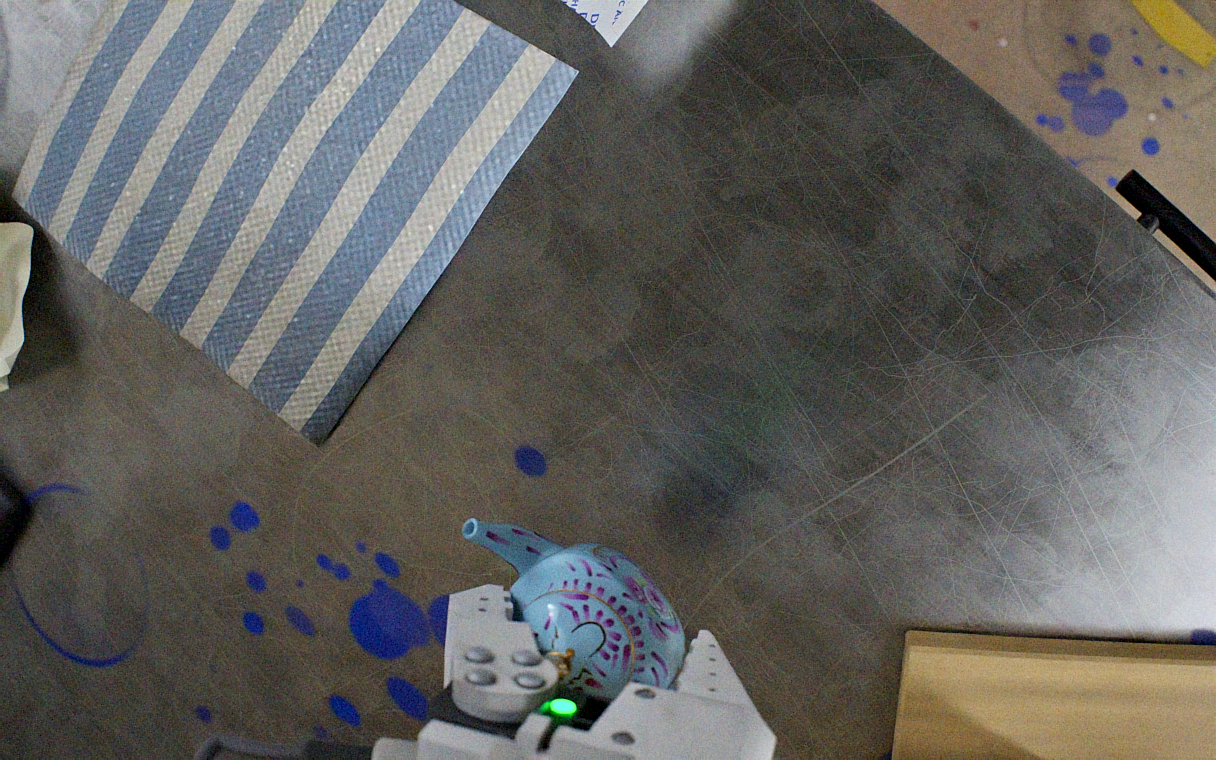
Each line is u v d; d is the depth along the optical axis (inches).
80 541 17.00
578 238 14.12
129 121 15.55
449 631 9.85
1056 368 12.78
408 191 14.52
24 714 18.00
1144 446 12.60
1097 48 41.95
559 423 14.50
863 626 13.79
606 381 14.26
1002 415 13.02
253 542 16.03
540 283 14.33
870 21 12.83
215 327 15.64
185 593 16.52
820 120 13.15
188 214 15.51
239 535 16.08
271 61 14.82
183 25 15.17
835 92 13.05
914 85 12.80
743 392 13.82
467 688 7.71
